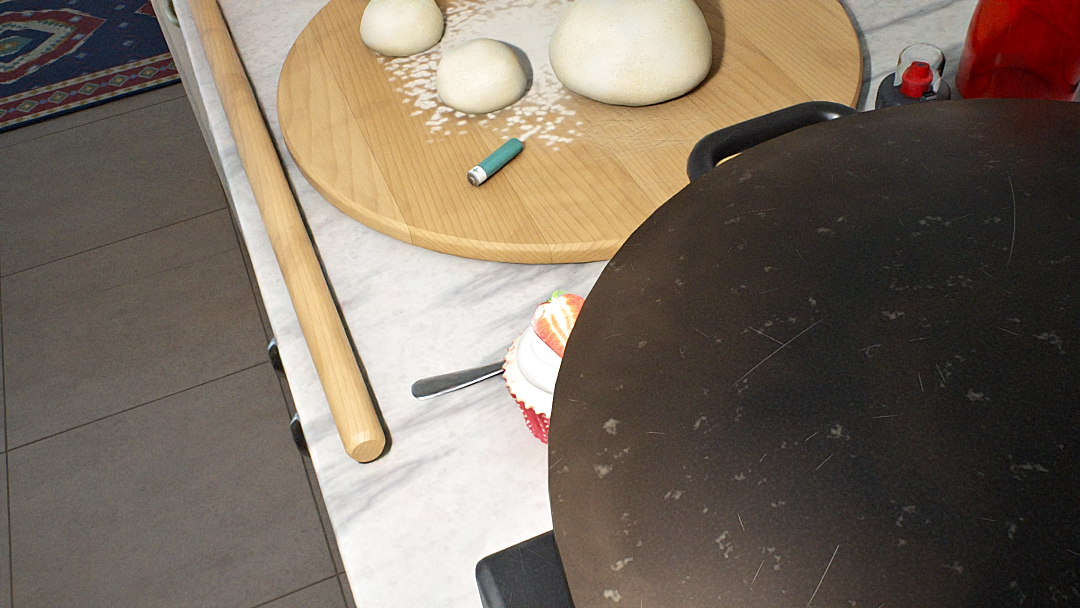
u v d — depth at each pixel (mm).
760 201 449
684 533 339
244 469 1622
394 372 549
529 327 496
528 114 674
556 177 628
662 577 334
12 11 2720
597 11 655
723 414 362
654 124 657
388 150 661
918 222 406
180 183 2153
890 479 326
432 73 719
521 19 758
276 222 609
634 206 603
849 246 404
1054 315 356
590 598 341
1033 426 327
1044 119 476
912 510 318
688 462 355
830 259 401
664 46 642
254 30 811
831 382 356
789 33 718
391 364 553
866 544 316
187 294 1914
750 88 676
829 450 339
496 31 749
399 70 725
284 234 600
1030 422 328
